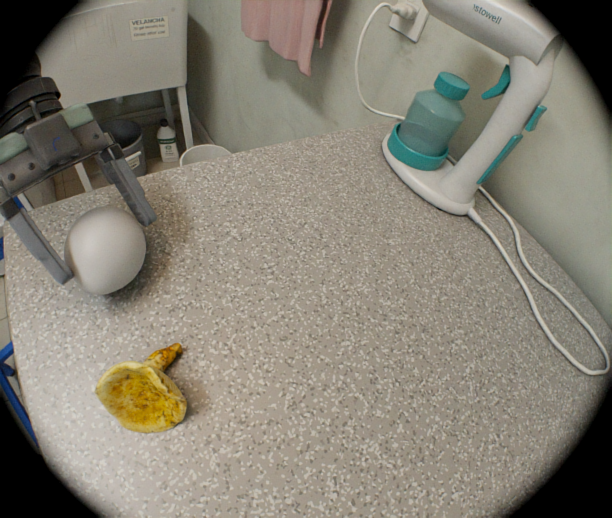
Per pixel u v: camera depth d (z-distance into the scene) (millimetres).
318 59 669
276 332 254
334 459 207
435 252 344
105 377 168
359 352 258
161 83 1075
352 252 320
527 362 283
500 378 268
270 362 239
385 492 199
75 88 902
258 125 1057
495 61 369
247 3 666
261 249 299
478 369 269
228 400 217
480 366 271
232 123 1260
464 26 272
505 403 254
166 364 212
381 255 325
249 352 240
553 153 352
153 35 913
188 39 1368
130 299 244
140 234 236
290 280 286
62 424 181
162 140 1467
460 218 389
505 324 305
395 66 509
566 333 315
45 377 195
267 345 246
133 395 185
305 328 261
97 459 175
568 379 279
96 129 196
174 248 281
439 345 276
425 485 205
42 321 217
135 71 981
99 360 212
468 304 311
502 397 257
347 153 421
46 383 193
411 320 286
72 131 183
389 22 480
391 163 415
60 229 266
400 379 251
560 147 342
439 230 367
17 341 203
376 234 342
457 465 217
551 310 330
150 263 267
